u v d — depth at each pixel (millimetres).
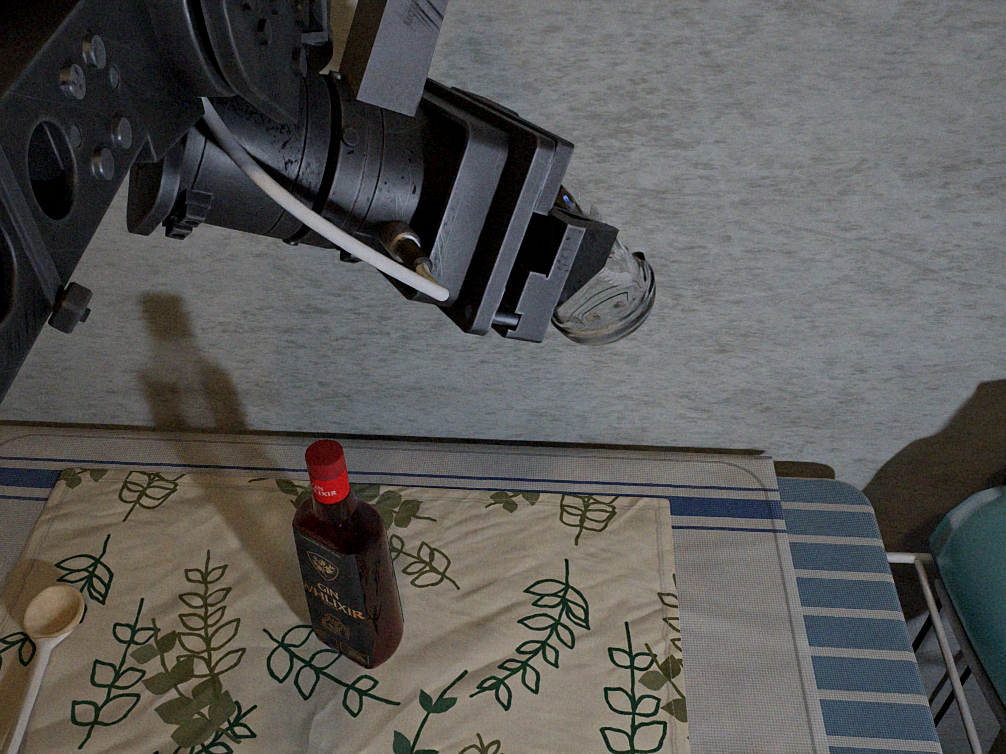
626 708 569
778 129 540
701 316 639
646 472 706
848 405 688
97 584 639
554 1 497
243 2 202
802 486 697
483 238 314
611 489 695
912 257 595
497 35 512
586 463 713
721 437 721
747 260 605
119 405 739
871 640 603
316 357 689
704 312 637
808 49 506
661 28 503
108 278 649
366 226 310
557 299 331
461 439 741
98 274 647
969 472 730
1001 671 583
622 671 587
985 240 583
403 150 305
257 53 215
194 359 699
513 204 302
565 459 716
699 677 584
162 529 672
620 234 597
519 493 692
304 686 582
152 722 566
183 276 644
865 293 617
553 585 634
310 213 255
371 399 716
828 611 619
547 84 530
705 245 599
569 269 328
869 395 680
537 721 564
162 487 700
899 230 582
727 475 703
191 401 731
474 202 306
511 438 737
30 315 146
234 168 278
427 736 558
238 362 698
